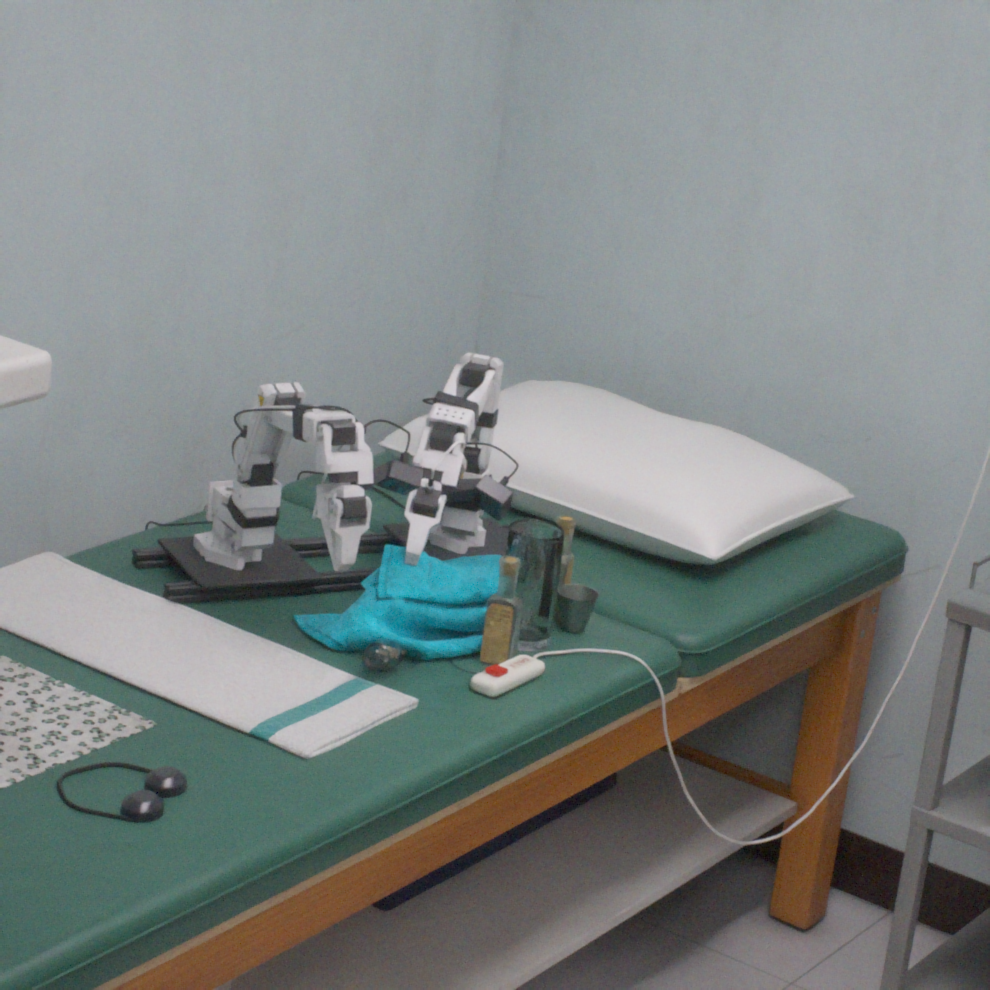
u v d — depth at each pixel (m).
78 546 3.698
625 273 4.176
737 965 3.929
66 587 3.322
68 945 2.548
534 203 4.244
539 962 3.463
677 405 4.174
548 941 3.516
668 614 3.496
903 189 3.878
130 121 3.538
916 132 3.847
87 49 3.433
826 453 4.042
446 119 4.123
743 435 3.890
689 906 4.083
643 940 3.967
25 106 3.371
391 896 3.544
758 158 4.001
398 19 3.951
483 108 4.196
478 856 3.698
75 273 3.535
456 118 4.144
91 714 3.011
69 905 2.609
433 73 4.061
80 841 2.728
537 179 4.232
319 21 3.802
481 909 3.576
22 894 2.614
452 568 3.323
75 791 2.833
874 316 3.948
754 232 4.031
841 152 3.921
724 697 3.631
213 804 2.838
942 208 3.849
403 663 3.244
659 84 4.070
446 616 3.270
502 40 4.185
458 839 3.153
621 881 3.696
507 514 3.773
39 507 3.609
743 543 3.652
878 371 3.963
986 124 3.784
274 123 3.785
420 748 3.033
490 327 4.344
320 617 3.339
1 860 2.673
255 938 2.860
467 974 3.413
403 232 4.115
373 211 4.036
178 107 3.608
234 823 2.808
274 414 3.251
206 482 3.891
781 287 4.025
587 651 3.331
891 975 3.534
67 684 3.078
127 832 2.757
